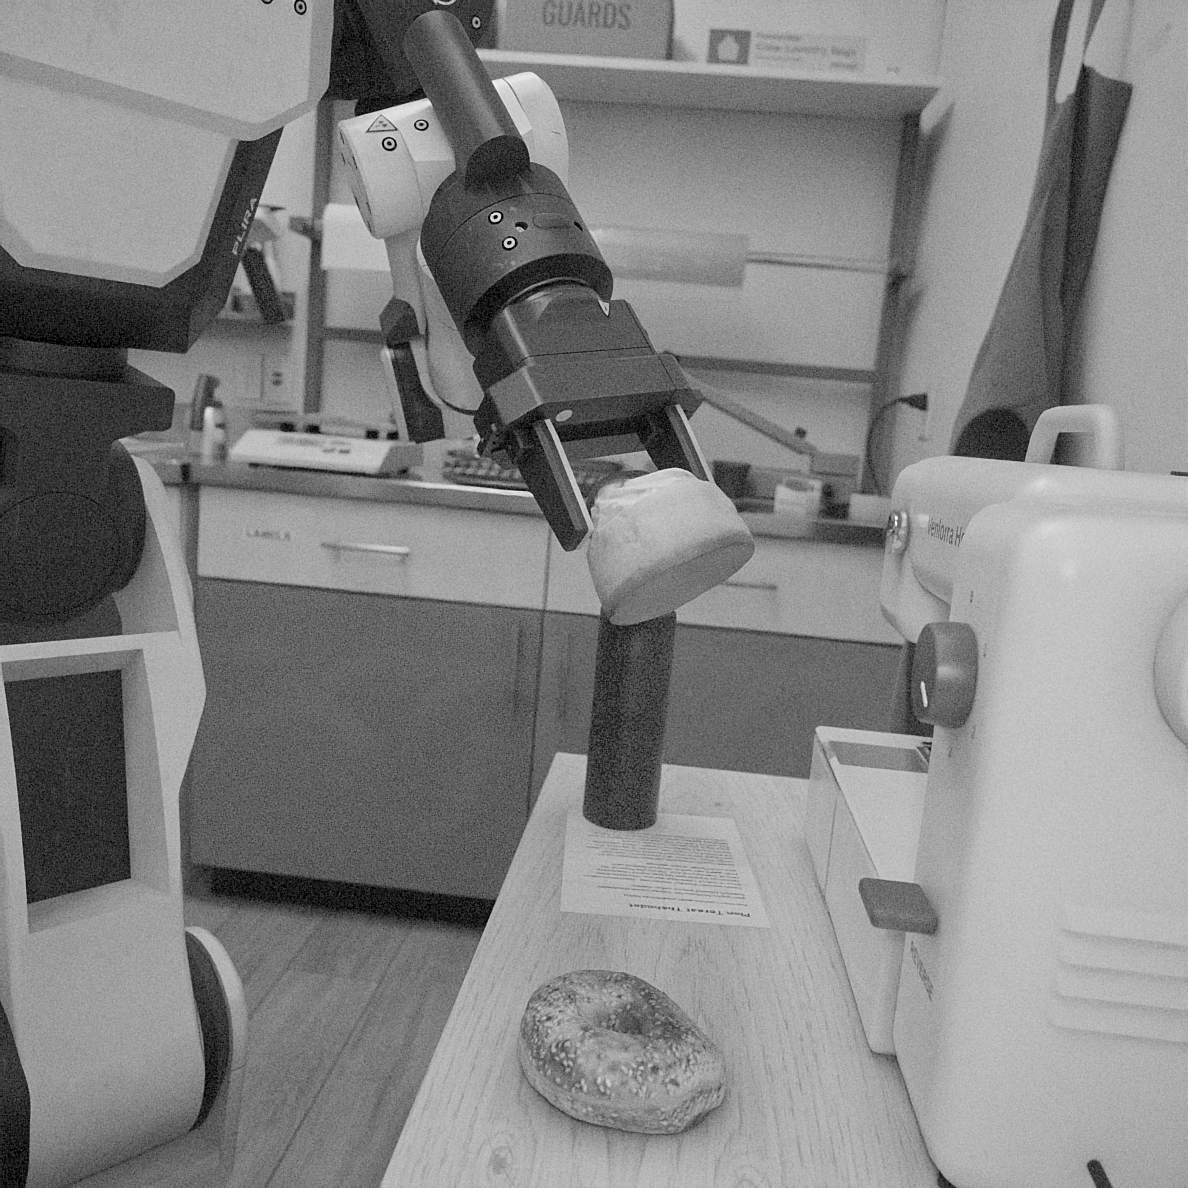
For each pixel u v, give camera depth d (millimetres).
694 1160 428
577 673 2039
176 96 579
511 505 1984
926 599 656
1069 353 1371
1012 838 380
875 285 2466
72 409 639
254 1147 1501
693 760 2043
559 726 2057
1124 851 374
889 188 2434
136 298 624
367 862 2131
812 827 745
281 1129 1543
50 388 626
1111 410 520
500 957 576
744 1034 521
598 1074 431
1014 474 494
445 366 753
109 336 648
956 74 2188
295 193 2552
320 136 2453
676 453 557
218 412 2316
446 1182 404
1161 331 1106
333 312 2584
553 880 678
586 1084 430
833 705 2005
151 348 674
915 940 459
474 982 548
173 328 662
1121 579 361
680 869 711
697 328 2515
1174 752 367
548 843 736
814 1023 537
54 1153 610
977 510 518
